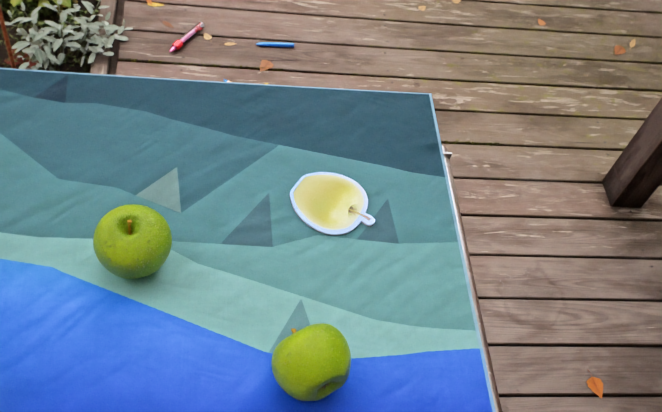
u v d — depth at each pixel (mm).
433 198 949
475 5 2522
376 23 2396
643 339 1868
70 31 2094
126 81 983
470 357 829
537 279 1923
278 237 881
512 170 2125
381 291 860
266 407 762
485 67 2355
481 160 2129
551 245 1993
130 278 802
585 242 2016
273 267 857
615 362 1819
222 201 898
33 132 914
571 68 2411
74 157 902
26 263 814
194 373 771
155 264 794
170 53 2183
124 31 2205
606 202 2108
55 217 852
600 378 1788
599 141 2242
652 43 2543
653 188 2043
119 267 781
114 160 909
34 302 790
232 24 2293
